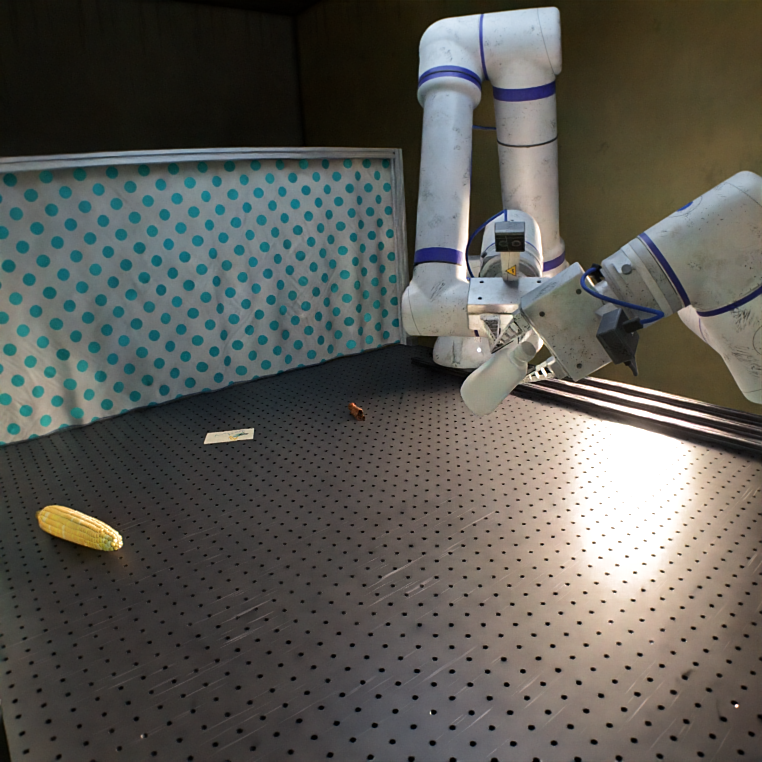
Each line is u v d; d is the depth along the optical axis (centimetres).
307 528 82.4
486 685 52.2
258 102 308.0
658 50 167.8
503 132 114.2
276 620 63.2
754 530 72.4
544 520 80.5
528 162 115.6
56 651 58.0
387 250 178.5
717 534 72.6
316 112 315.8
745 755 41.2
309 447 110.9
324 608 65.0
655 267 57.0
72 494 95.3
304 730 48.1
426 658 56.4
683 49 161.8
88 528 77.0
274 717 49.6
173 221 133.9
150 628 62.0
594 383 134.5
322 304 166.4
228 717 49.7
